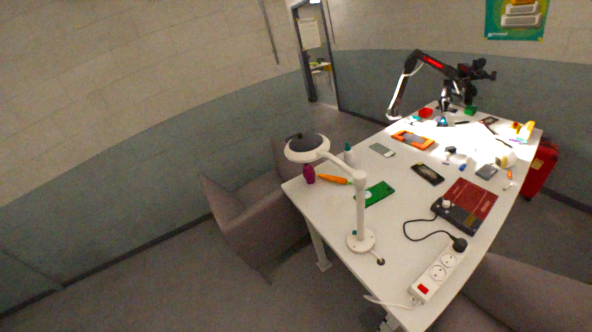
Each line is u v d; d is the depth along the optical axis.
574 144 0.850
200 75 1.410
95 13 0.860
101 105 1.106
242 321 1.039
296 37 3.672
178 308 1.144
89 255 1.391
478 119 0.969
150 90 1.262
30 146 0.899
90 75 0.993
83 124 1.075
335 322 0.949
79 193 1.201
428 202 0.621
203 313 1.104
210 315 1.089
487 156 0.708
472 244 0.444
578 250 0.723
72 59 0.891
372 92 2.674
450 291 0.369
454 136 0.894
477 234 0.462
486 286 0.462
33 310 1.094
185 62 1.313
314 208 0.740
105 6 0.875
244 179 1.986
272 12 1.455
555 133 0.947
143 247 1.674
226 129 1.697
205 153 1.683
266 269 1.357
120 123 1.227
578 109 0.775
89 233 1.338
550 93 0.898
